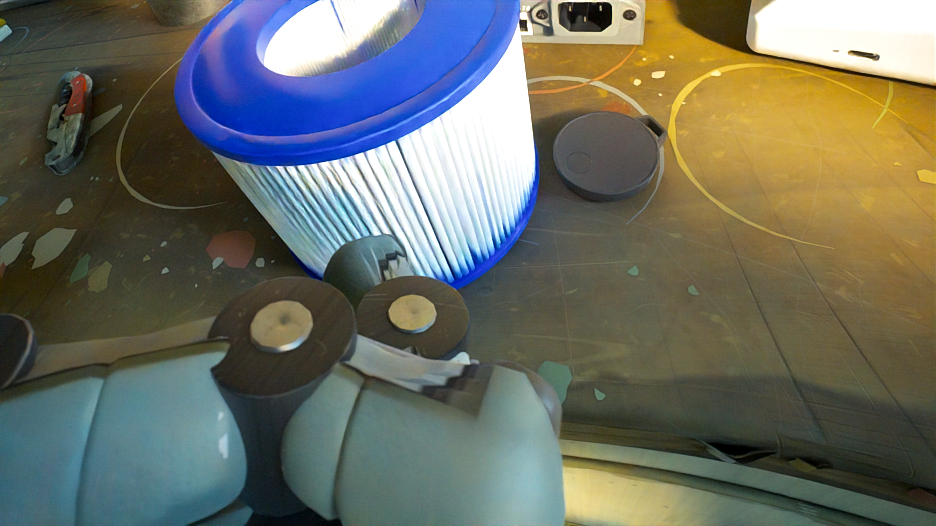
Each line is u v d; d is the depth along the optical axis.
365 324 0.056
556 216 0.147
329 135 0.093
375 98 0.100
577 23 0.212
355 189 0.102
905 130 0.136
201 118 0.107
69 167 0.225
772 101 0.159
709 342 0.104
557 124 0.181
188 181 0.201
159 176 0.207
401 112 0.094
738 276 0.115
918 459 0.085
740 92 0.167
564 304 0.122
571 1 0.198
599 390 0.102
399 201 0.106
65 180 0.220
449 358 0.052
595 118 0.167
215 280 0.154
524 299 0.127
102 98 0.282
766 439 0.091
